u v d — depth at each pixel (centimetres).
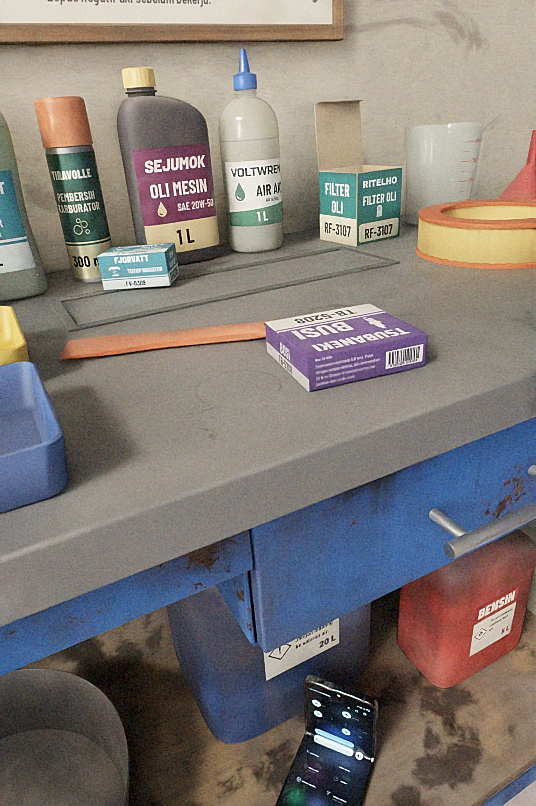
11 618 26.8
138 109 65.7
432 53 94.2
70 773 79.7
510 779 76.7
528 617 99.2
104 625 32.2
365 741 77.0
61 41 68.0
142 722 86.3
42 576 26.8
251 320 53.2
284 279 65.9
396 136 97.2
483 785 75.2
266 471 30.9
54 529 27.0
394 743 81.0
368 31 87.5
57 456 28.3
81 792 77.3
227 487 30.0
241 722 79.6
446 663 84.6
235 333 47.7
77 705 82.9
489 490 45.7
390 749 80.2
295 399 37.7
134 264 64.1
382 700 87.0
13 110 70.0
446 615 80.2
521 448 45.5
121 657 97.2
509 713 83.8
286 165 89.7
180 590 34.0
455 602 78.6
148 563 29.5
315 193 94.1
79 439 34.7
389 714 84.9
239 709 78.2
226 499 30.3
